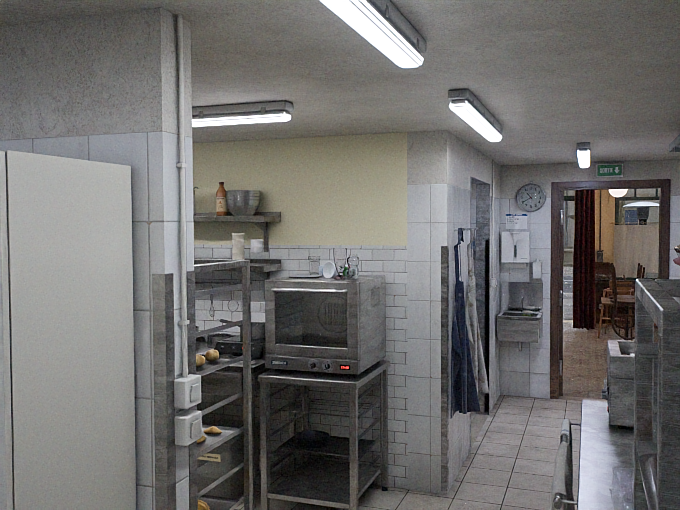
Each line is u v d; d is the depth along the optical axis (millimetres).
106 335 1817
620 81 2892
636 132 4505
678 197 6393
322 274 4370
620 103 3419
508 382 6978
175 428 1954
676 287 998
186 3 1850
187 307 2015
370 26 1763
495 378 6683
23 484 1557
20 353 1544
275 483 4625
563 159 6340
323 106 3450
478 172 5561
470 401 4583
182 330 1974
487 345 6237
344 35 2165
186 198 2008
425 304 4424
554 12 1946
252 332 4442
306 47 2309
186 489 2022
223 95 3149
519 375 6938
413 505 4253
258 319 4831
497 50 2363
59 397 1659
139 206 1928
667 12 1956
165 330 1912
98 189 1783
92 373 1767
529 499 4341
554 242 6763
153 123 1902
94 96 1964
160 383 1924
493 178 6288
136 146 1923
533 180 6821
